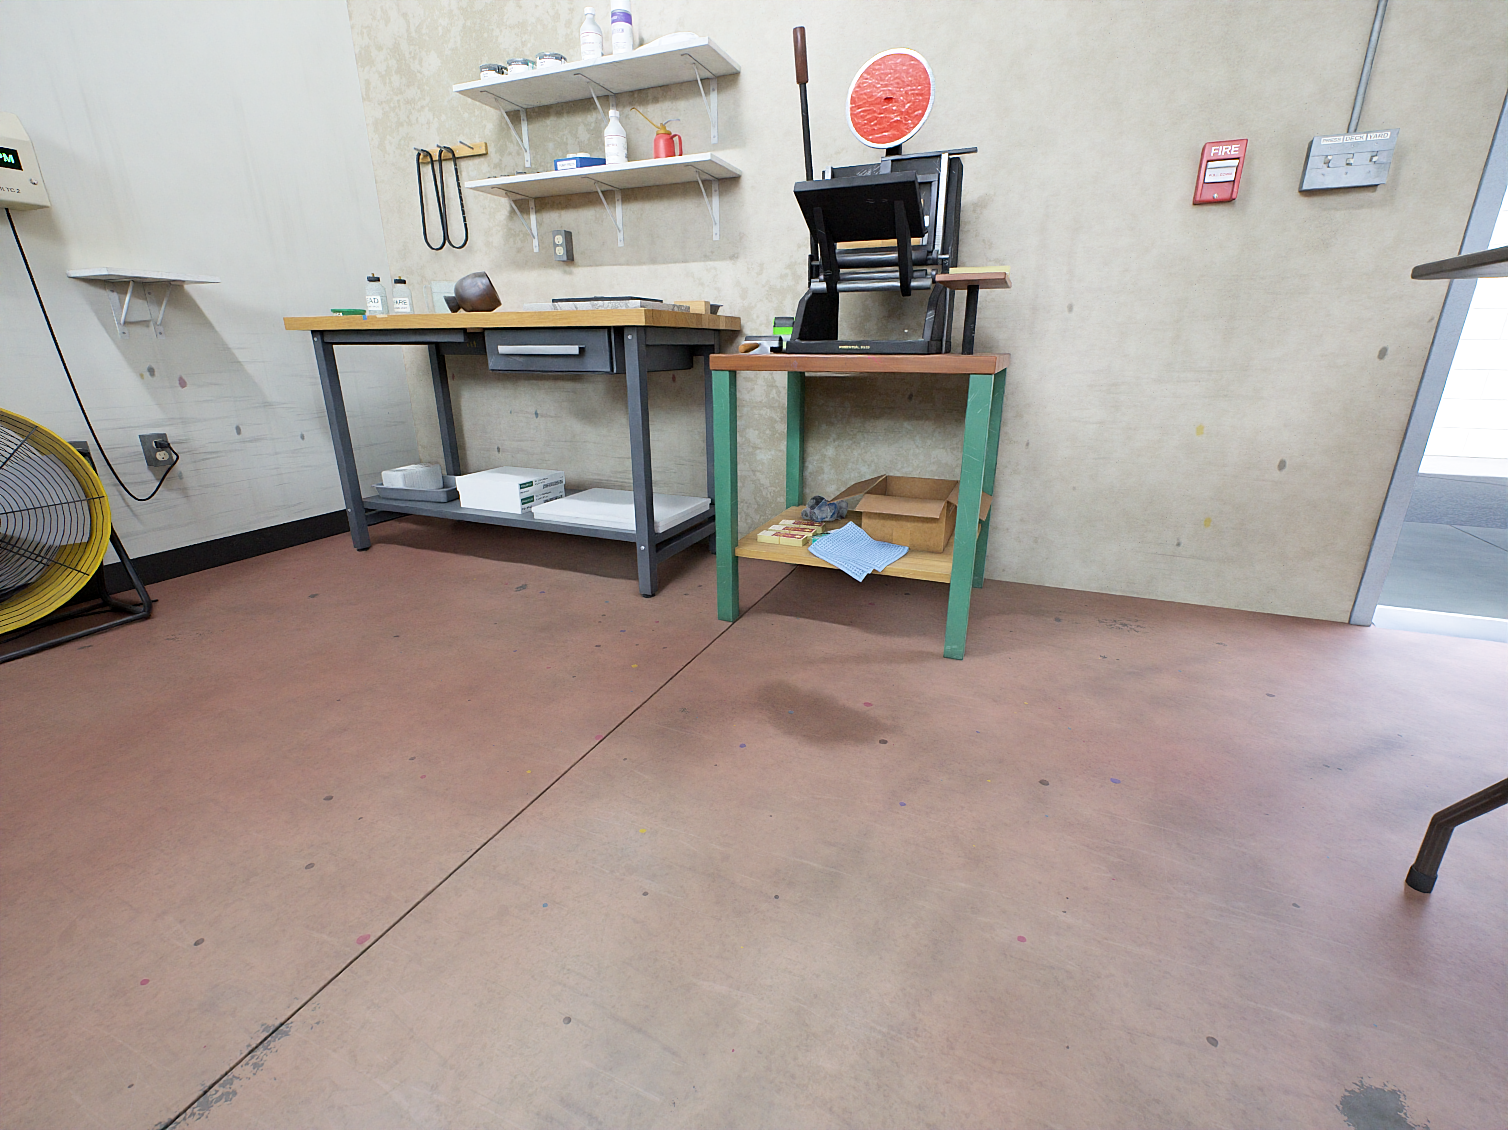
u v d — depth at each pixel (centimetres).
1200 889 99.9
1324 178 166.8
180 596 217.2
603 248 253.1
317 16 256.0
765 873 103.0
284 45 246.7
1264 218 176.9
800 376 226.2
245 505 253.0
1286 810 116.9
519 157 255.7
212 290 234.8
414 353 304.3
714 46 198.9
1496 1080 74.0
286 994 83.9
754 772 127.4
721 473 183.5
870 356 158.6
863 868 104.0
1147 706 150.5
